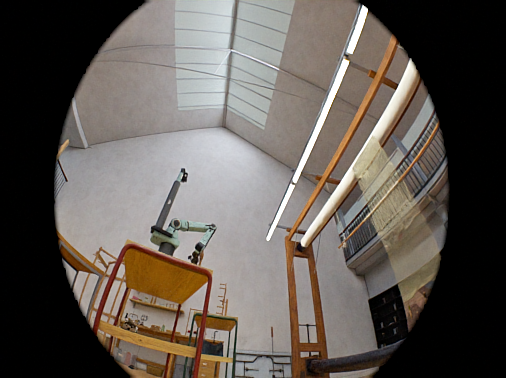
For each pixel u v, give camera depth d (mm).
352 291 5698
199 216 6293
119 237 5178
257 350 4221
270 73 7339
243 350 4165
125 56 5883
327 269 6046
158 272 1004
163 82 7270
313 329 4768
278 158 9270
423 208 3955
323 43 5701
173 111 8341
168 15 5697
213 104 9131
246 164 8604
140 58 6223
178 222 1203
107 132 7345
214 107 9269
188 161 7891
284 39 6343
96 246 4814
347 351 4504
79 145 6904
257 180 8071
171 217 6031
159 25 5787
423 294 1115
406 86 1564
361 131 6460
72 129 6325
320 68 6185
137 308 4183
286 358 4164
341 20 5013
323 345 2809
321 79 6361
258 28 6615
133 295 4341
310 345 2785
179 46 6523
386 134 1930
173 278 1049
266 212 7040
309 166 8495
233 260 5579
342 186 2585
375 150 1964
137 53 6049
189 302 4591
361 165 2266
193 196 6773
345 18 4910
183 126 9109
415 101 4995
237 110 9243
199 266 985
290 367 4026
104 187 6118
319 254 6358
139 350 3629
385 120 1863
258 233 6373
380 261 5372
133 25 5293
